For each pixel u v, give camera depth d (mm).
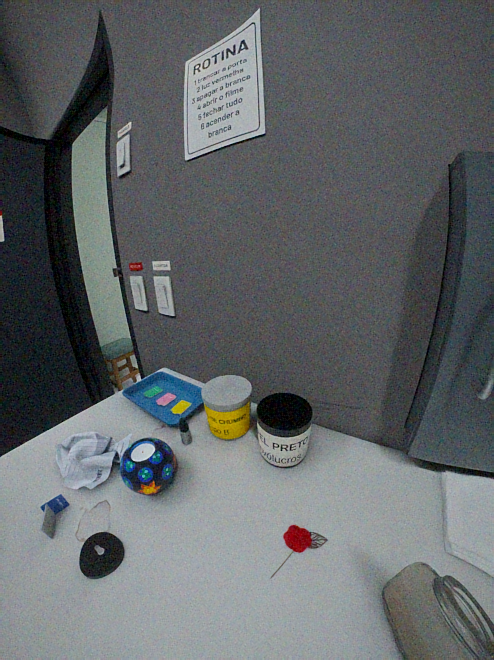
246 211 415
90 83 573
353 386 408
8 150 719
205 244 493
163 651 141
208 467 373
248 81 318
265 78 305
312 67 260
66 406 1252
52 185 996
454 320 232
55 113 773
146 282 659
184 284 569
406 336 333
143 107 464
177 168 469
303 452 369
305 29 235
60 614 159
